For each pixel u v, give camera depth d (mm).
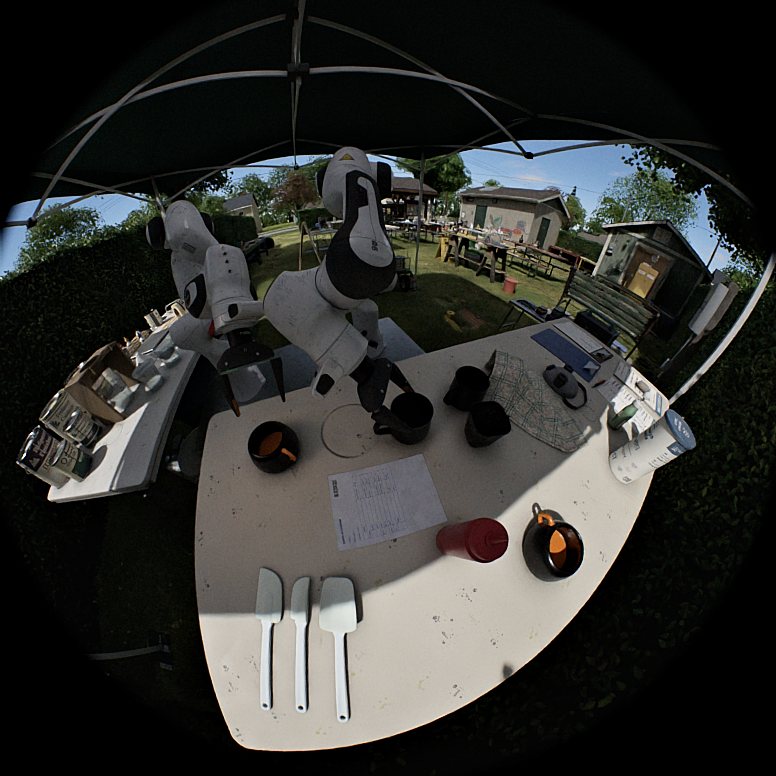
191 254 332
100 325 813
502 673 103
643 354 1966
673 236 1747
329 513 319
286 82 545
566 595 170
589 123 340
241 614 169
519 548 253
